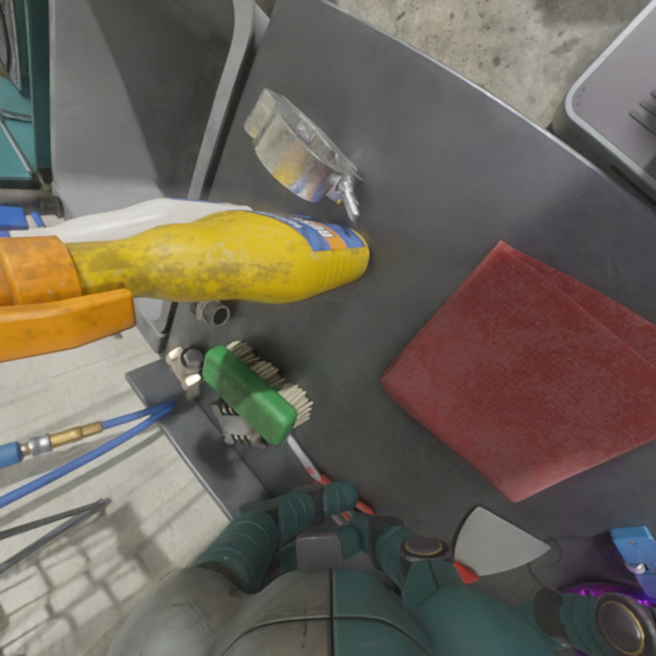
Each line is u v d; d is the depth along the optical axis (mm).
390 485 308
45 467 369
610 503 188
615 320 148
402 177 206
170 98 659
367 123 206
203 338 430
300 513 179
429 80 175
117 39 502
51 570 304
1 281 74
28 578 287
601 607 137
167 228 122
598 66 465
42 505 341
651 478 169
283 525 165
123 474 425
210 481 431
